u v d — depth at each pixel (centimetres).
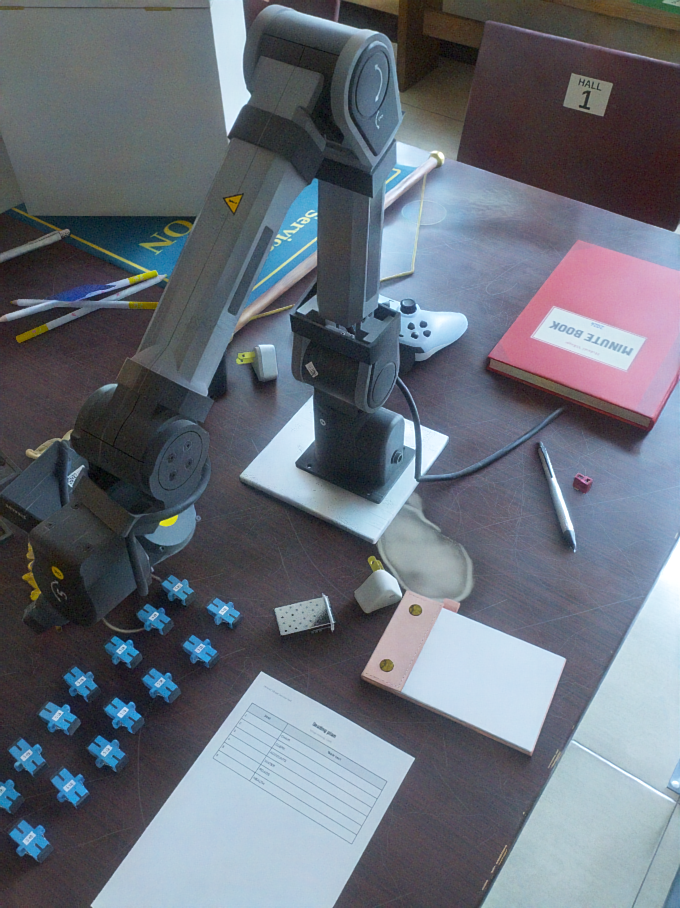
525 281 112.1
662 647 161.3
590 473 90.0
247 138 56.1
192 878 63.7
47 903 62.8
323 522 85.7
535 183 153.6
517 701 72.2
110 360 102.0
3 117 111.5
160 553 62.5
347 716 72.1
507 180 128.6
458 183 128.1
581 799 142.6
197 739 70.8
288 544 83.9
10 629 77.8
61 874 64.1
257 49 57.3
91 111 110.6
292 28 56.5
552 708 72.6
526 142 151.4
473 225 120.8
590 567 82.1
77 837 65.8
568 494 88.1
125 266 114.2
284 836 65.6
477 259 115.4
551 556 83.0
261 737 70.7
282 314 107.7
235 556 83.0
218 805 67.1
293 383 99.3
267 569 82.0
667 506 87.1
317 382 80.4
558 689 73.7
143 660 75.6
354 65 54.8
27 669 75.1
